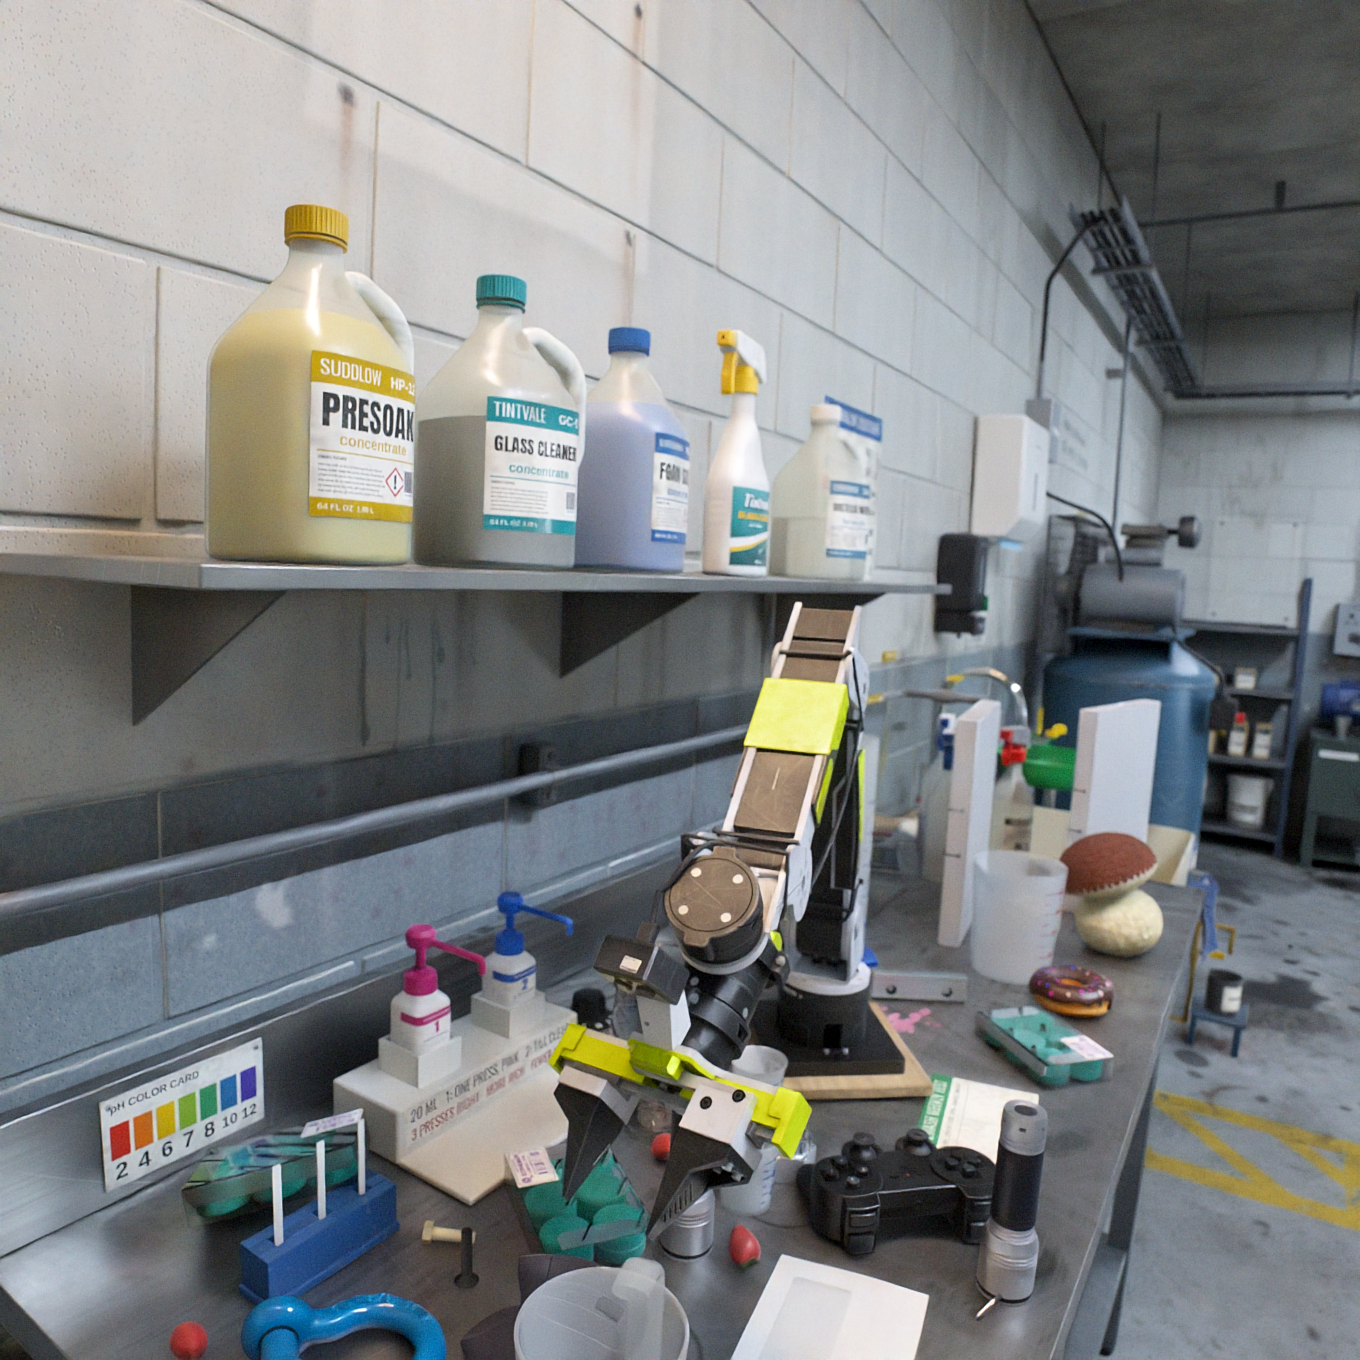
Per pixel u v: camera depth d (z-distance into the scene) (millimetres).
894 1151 774
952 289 2214
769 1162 747
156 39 682
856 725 875
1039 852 2367
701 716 1441
